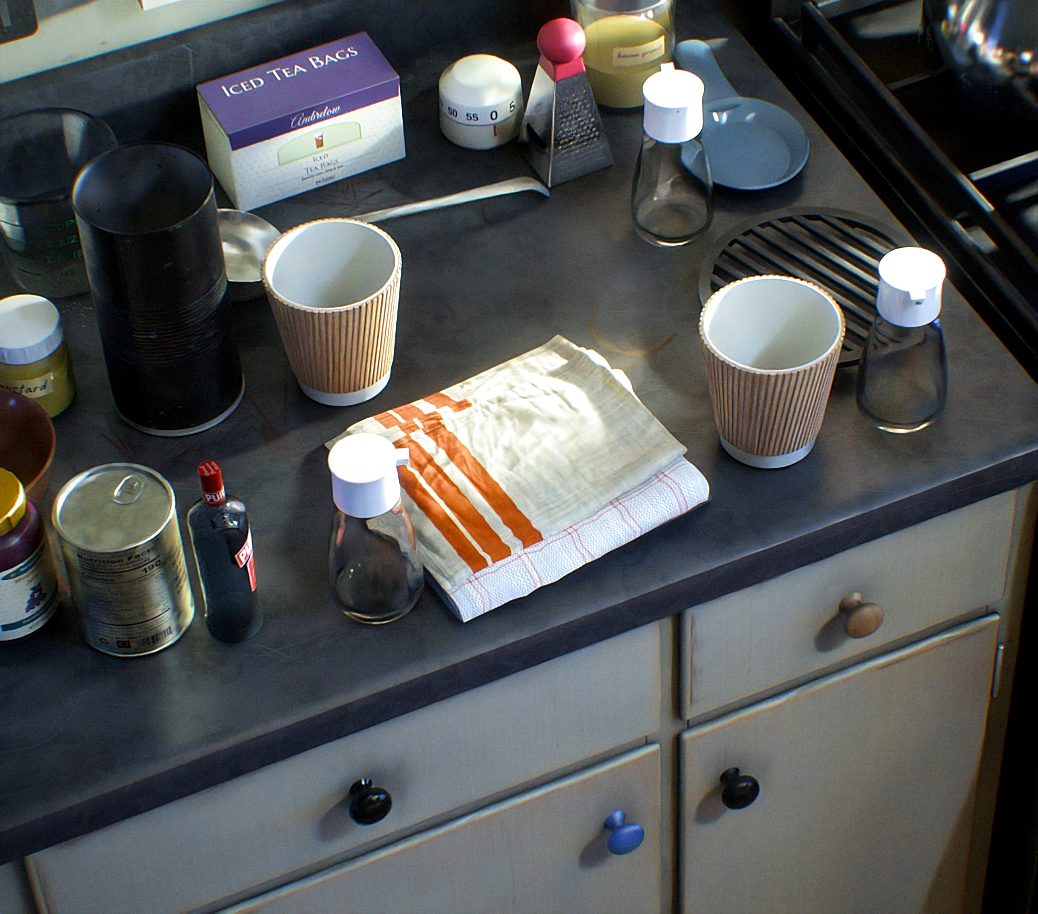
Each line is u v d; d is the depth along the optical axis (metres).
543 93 2.155
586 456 1.936
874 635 2.075
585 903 2.153
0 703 1.832
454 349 2.058
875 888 2.330
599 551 1.885
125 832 1.851
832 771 2.178
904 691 2.145
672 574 1.887
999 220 2.067
